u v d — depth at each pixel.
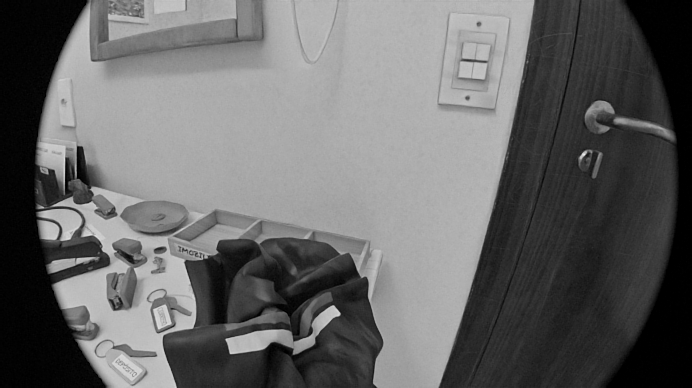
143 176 0.583
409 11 0.367
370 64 0.402
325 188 0.483
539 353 0.490
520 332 0.485
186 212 0.491
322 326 0.291
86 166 0.576
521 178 0.388
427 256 0.478
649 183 0.354
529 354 0.495
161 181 0.573
